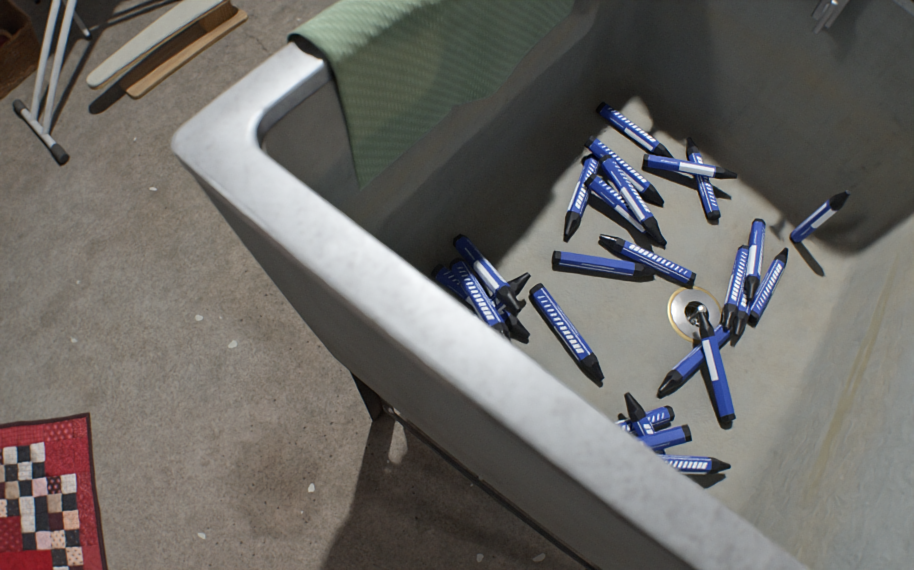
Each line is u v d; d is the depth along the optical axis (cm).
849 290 58.3
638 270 60.2
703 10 58.8
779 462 48.8
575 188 64.2
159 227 120.1
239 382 107.8
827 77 53.9
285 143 31.7
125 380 105.9
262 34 146.0
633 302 60.4
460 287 57.5
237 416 105.1
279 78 29.2
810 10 49.8
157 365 107.7
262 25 147.6
